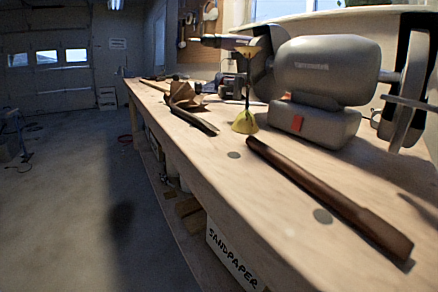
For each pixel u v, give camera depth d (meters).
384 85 0.417
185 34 1.621
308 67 0.236
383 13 0.359
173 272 0.682
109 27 3.322
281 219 0.111
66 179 1.231
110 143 1.997
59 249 0.651
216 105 0.480
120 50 3.632
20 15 2.141
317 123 0.230
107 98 3.453
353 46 0.183
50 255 0.599
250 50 0.242
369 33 0.425
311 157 0.204
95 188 1.198
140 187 1.289
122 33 3.528
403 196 0.116
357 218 0.092
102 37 3.310
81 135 2.147
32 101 2.775
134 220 0.970
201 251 0.609
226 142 0.241
